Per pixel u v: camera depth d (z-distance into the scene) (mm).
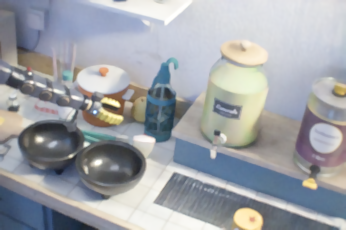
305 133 1465
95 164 1616
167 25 1770
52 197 1529
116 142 1626
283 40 1624
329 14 1518
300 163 1516
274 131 1670
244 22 1649
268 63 1685
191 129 1638
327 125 1397
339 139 1413
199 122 1673
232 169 1628
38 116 1846
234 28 1674
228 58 1447
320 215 1559
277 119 1729
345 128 1393
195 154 1660
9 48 1955
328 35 1552
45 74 2083
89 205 1512
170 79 1701
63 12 1922
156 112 1722
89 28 1909
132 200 1548
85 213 1501
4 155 1652
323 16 1529
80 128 1813
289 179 1558
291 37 1607
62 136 1696
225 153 1584
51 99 1413
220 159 1629
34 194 1557
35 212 1623
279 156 1566
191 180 1669
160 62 1856
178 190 1604
